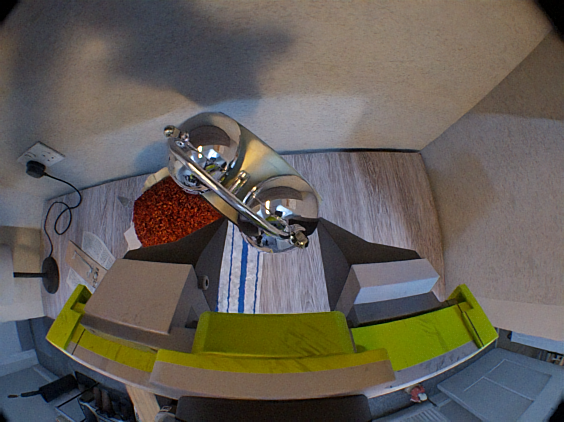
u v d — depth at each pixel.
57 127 0.197
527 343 0.669
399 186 0.419
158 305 0.052
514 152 0.176
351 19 0.141
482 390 0.616
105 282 0.056
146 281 0.059
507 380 0.514
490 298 0.238
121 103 0.216
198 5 0.115
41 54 0.072
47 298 0.362
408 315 0.060
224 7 0.124
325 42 0.177
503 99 0.166
